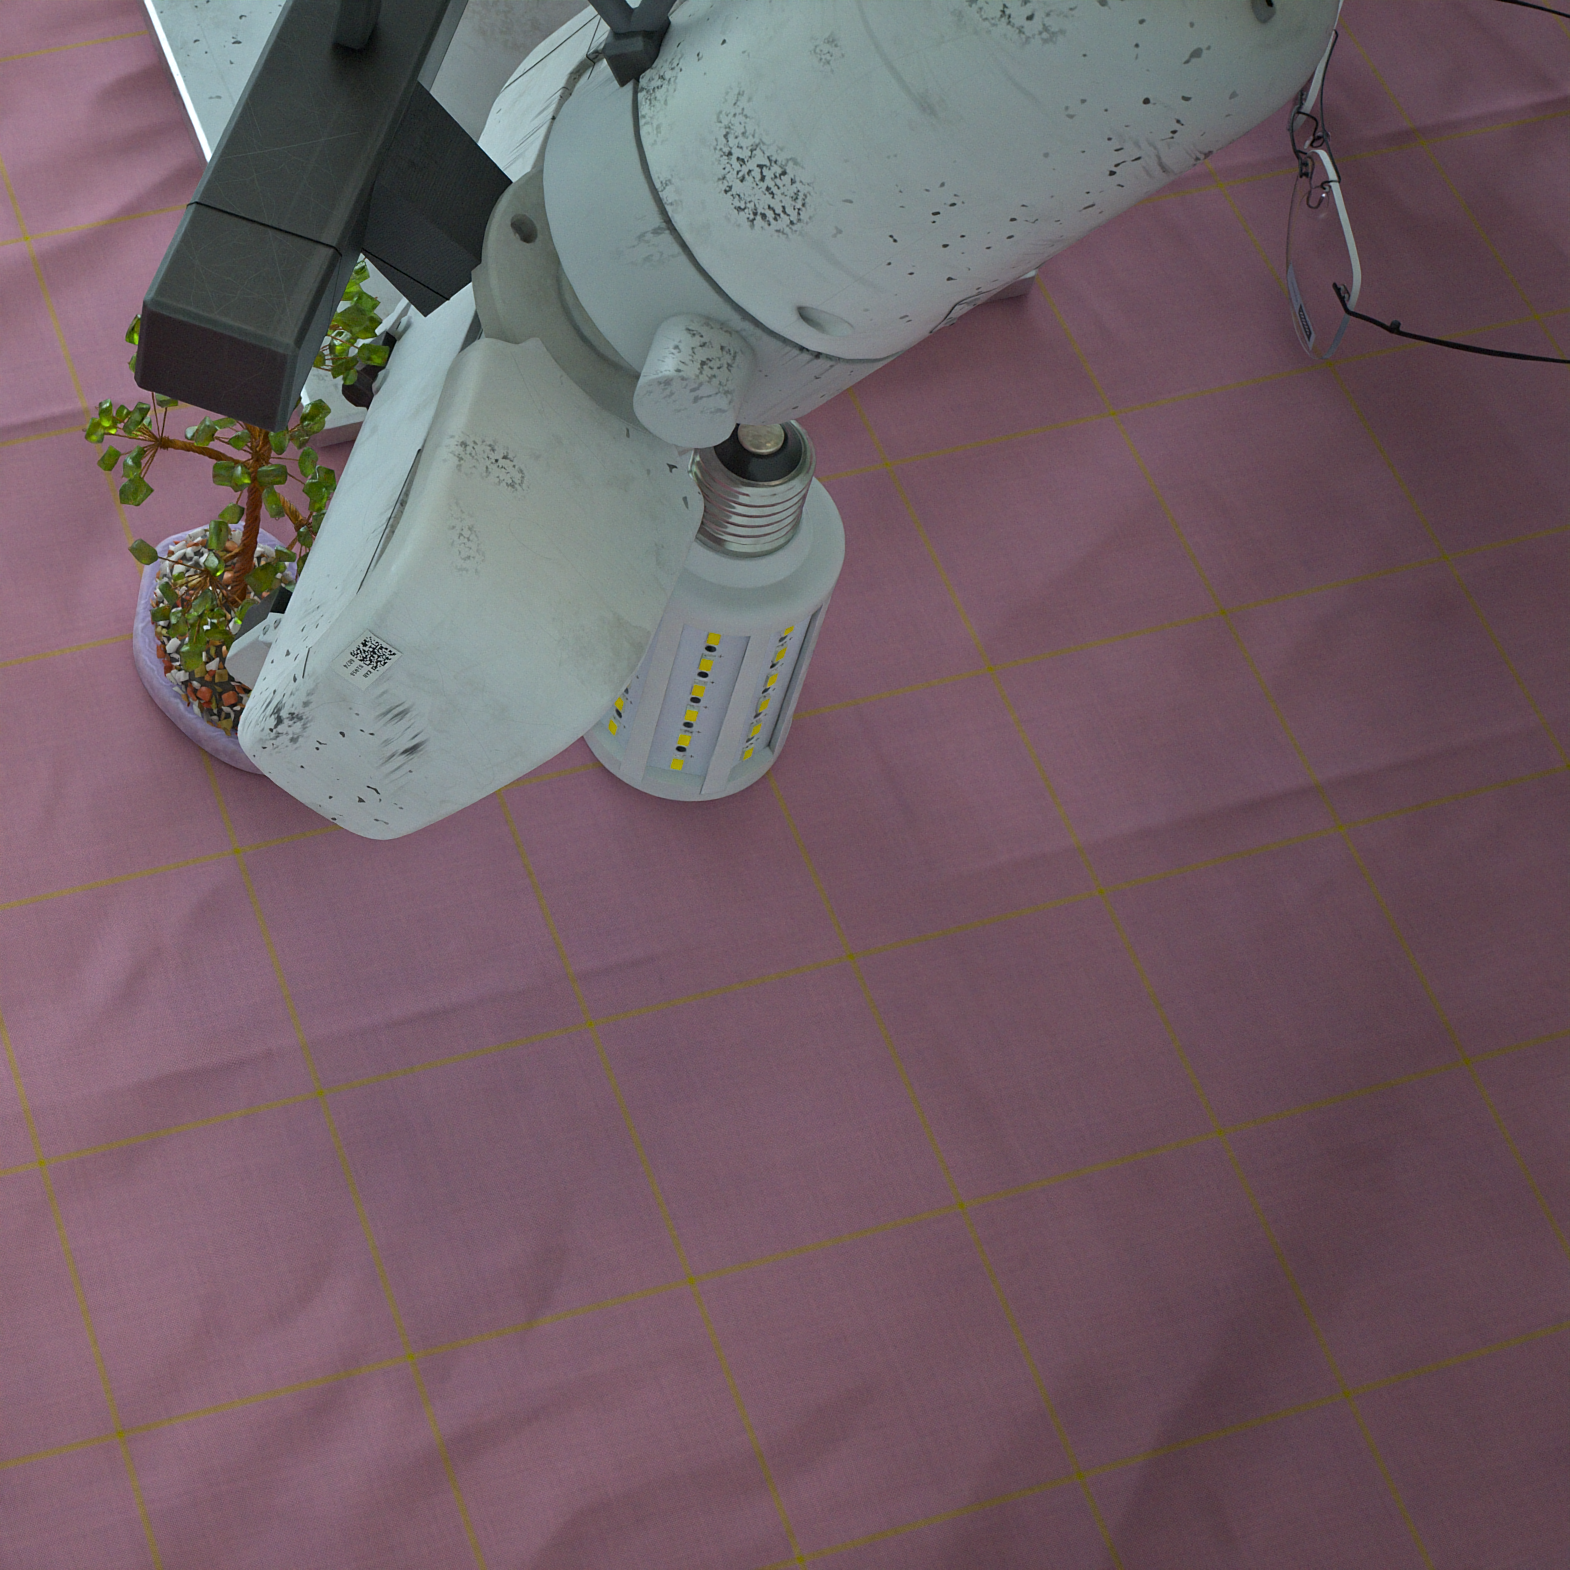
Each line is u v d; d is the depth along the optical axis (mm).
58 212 862
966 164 524
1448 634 791
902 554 803
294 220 600
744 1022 730
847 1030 729
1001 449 822
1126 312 847
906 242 542
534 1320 690
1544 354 841
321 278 592
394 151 616
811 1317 691
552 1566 660
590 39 688
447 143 626
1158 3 492
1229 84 500
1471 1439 675
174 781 764
